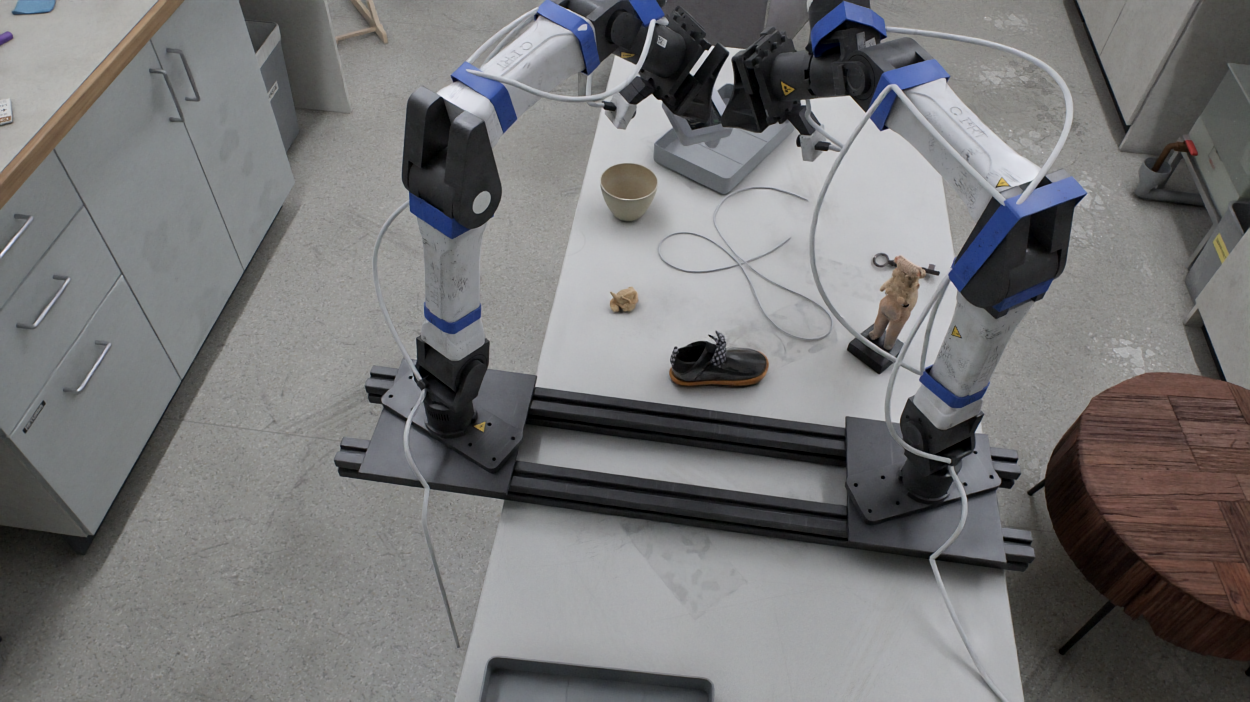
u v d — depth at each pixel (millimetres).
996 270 862
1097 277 2811
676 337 1389
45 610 1992
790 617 1101
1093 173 3152
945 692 1048
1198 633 1705
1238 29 2848
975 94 3442
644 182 1562
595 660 1058
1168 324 2691
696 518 1167
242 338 2522
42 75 1775
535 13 961
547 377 1329
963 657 1076
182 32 2100
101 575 2050
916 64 931
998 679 1060
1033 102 3422
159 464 2247
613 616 1094
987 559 1110
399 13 3666
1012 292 879
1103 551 1784
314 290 2650
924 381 1044
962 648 1083
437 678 1929
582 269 1478
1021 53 936
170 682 1901
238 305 2601
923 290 1476
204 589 2038
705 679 1008
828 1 982
